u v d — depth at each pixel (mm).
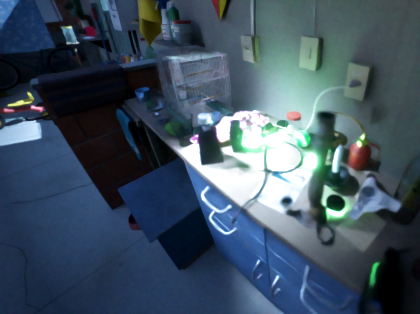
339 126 799
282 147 776
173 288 921
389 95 643
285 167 677
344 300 443
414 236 477
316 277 473
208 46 1102
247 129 784
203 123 578
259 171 649
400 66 590
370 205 504
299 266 502
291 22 743
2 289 758
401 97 623
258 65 925
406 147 604
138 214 793
